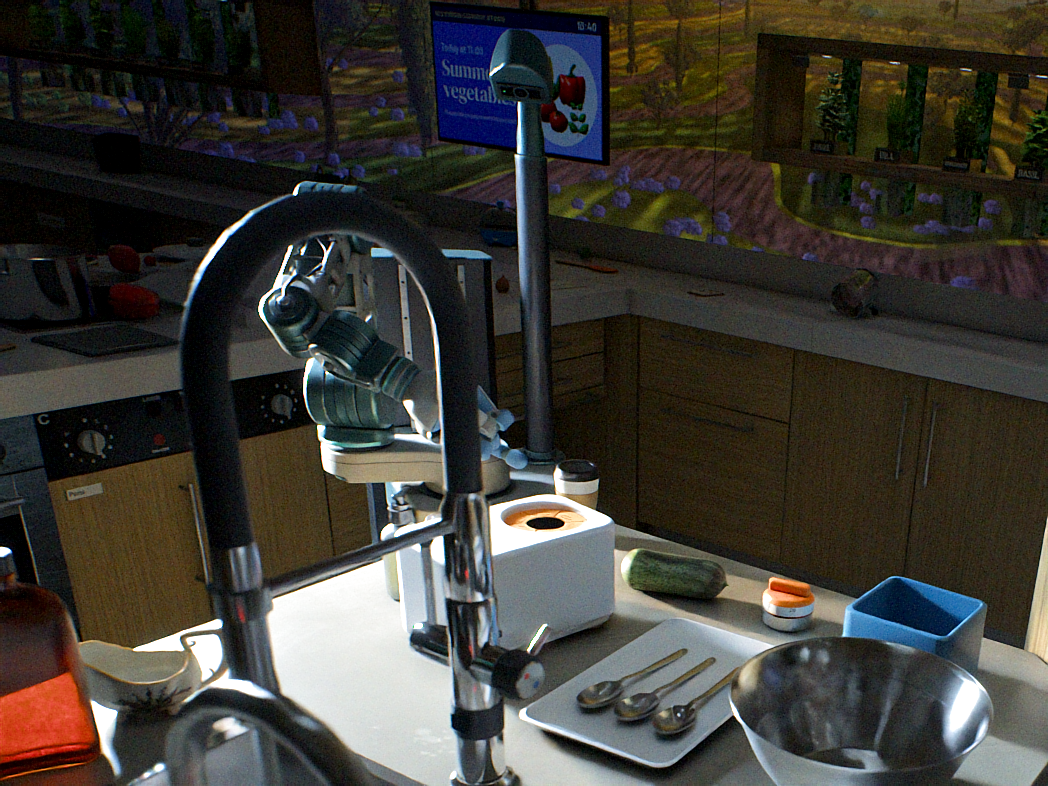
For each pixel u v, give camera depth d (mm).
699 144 3677
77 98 5089
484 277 1912
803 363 3314
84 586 2272
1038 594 1437
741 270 3762
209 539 743
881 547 3408
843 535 3459
